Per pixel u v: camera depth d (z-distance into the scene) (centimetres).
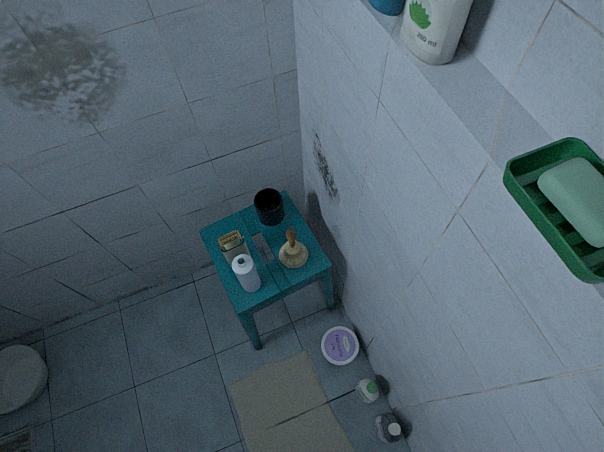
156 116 81.7
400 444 119.3
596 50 29.2
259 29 74.0
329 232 116.7
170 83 76.4
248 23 72.0
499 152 35.8
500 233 38.2
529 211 31.3
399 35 44.3
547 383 39.3
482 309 46.9
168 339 137.8
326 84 71.2
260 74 83.2
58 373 133.5
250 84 84.4
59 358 136.0
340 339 124.0
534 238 33.8
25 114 69.5
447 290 54.3
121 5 60.7
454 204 44.5
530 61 35.5
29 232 95.7
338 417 123.7
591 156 32.6
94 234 106.7
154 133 85.4
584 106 32.0
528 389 43.2
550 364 37.8
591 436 35.4
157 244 123.5
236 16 69.9
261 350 134.8
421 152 47.4
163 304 144.1
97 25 61.7
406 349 83.9
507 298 41.0
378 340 106.4
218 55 75.3
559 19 31.2
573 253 28.2
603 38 28.4
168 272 142.2
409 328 76.7
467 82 40.3
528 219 33.7
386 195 63.2
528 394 43.5
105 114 76.4
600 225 28.0
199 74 77.2
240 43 75.0
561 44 31.9
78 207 95.3
